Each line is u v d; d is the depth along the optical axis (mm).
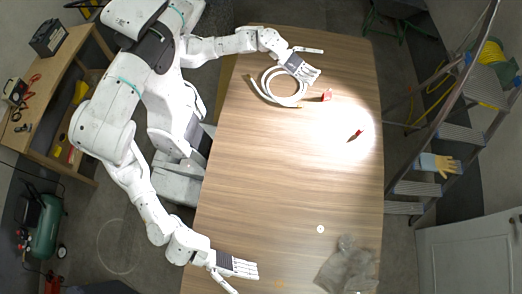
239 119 1003
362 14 2490
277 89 1062
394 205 1379
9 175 1117
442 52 1608
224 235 813
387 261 1421
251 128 985
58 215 1397
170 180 1319
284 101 1021
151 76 493
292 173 904
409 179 1664
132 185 659
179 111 736
